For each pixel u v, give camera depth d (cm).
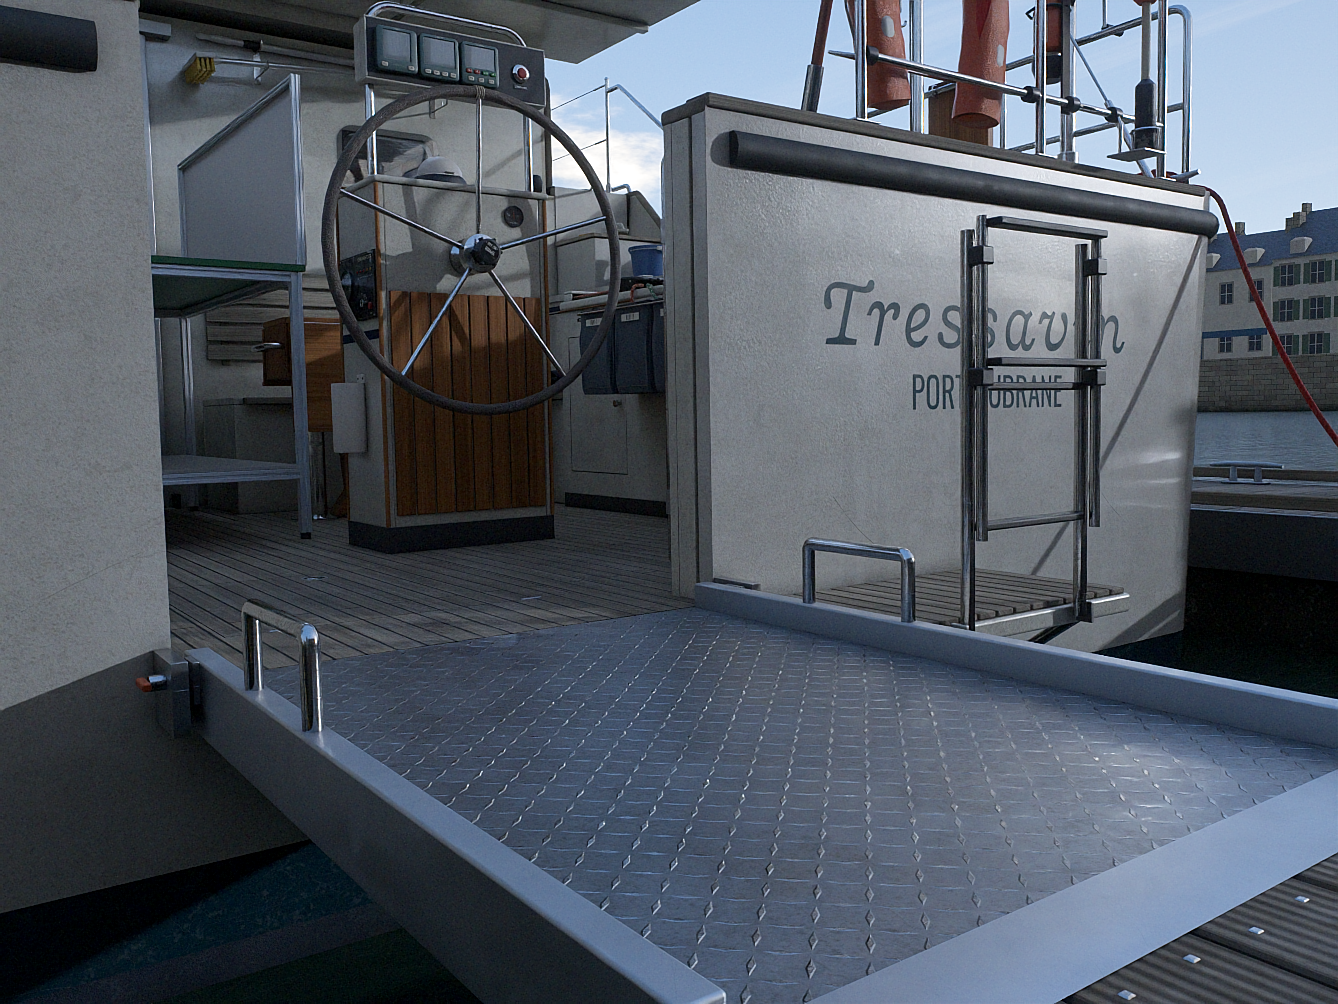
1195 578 393.8
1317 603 360.7
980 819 99.0
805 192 221.0
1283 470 489.7
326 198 271.9
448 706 140.6
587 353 317.1
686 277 212.5
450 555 292.0
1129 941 75.4
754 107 211.4
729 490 213.2
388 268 293.9
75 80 145.6
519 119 551.8
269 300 482.8
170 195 460.0
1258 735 122.3
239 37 473.0
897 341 238.3
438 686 151.1
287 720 118.9
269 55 480.5
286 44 484.5
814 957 74.7
